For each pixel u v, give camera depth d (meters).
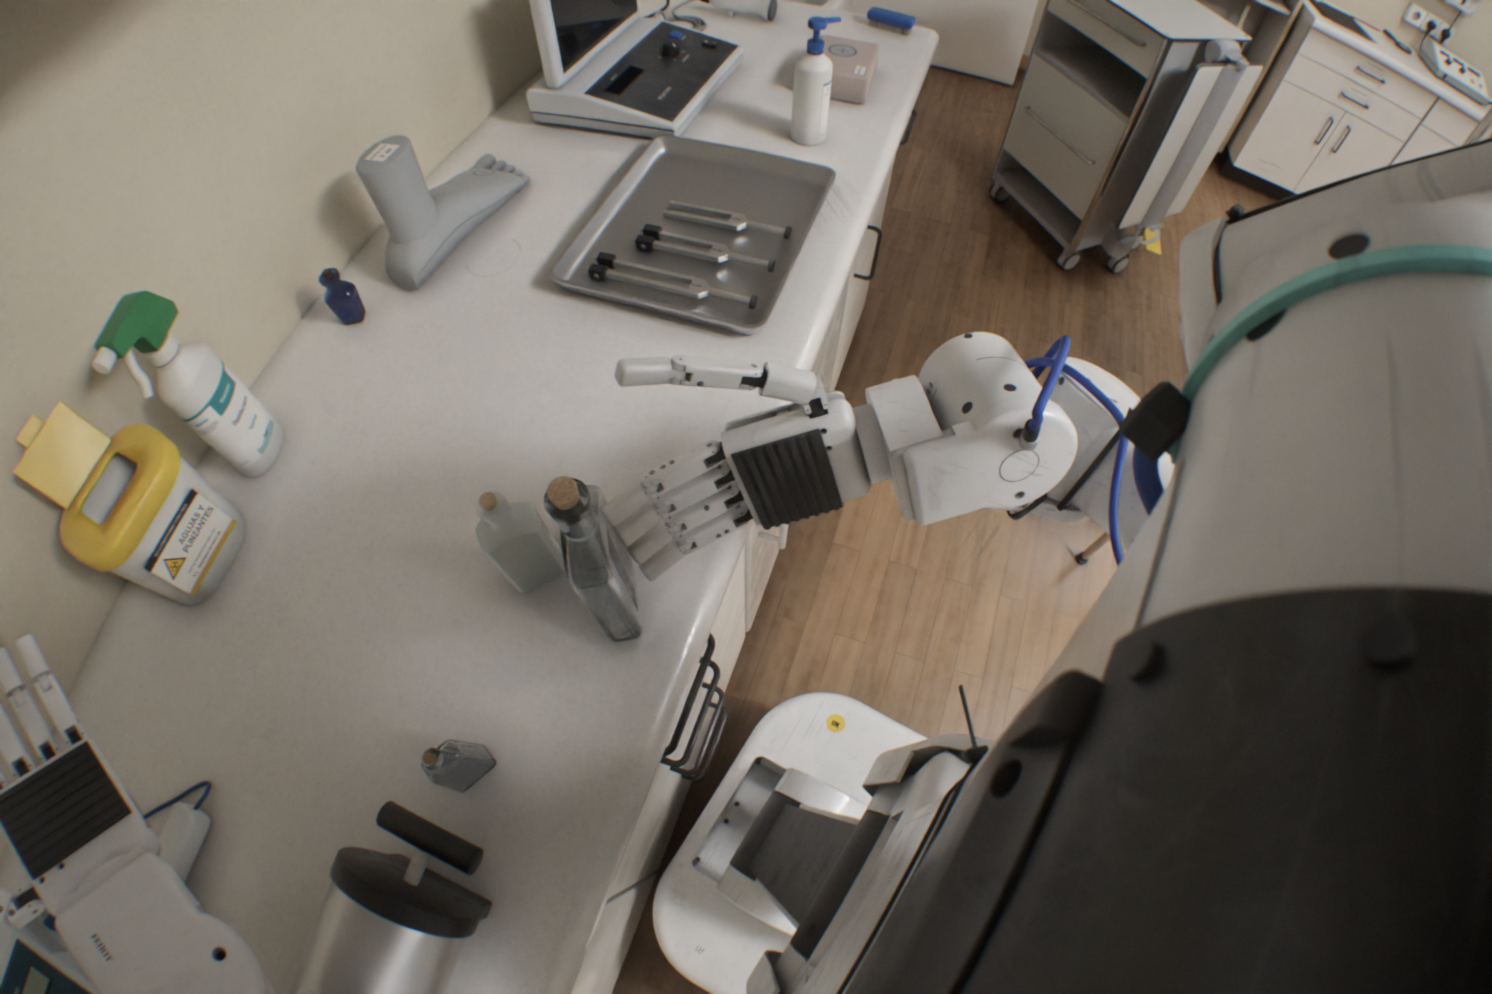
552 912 0.438
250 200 0.574
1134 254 2.123
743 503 0.467
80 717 0.465
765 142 0.875
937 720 1.378
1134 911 0.052
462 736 0.499
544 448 0.629
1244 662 0.061
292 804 0.458
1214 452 0.095
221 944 0.218
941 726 1.372
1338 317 0.082
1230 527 0.081
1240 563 0.075
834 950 0.261
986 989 0.063
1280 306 0.094
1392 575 0.055
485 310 0.713
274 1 0.488
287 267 0.661
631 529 0.426
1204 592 0.079
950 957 0.076
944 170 2.280
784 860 0.637
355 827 0.455
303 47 0.551
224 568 0.545
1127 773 0.067
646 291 0.727
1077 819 0.070
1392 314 0.073
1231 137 2.374
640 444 0.634
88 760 0.261
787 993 0.359
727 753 1.337
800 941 0.409
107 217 0.417
